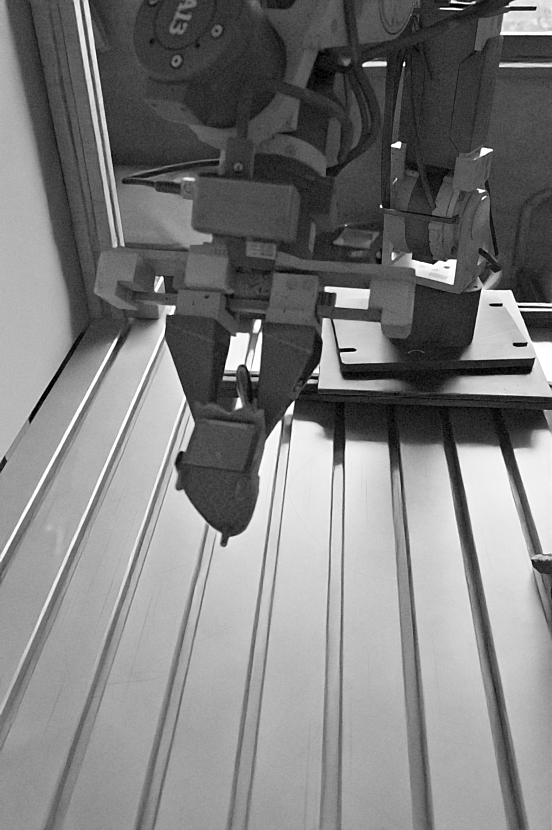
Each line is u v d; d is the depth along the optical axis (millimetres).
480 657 435
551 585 479
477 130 547
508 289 1894
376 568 492
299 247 356
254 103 323
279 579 485
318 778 376
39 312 656
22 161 608
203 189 291
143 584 484
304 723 401
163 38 303
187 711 408
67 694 418
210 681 423
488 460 584
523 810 362
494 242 641
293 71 325
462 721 400
